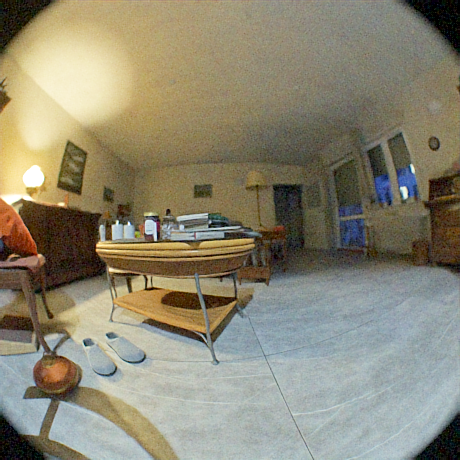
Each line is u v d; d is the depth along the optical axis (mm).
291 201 6282
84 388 252
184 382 423
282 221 6499
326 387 327
